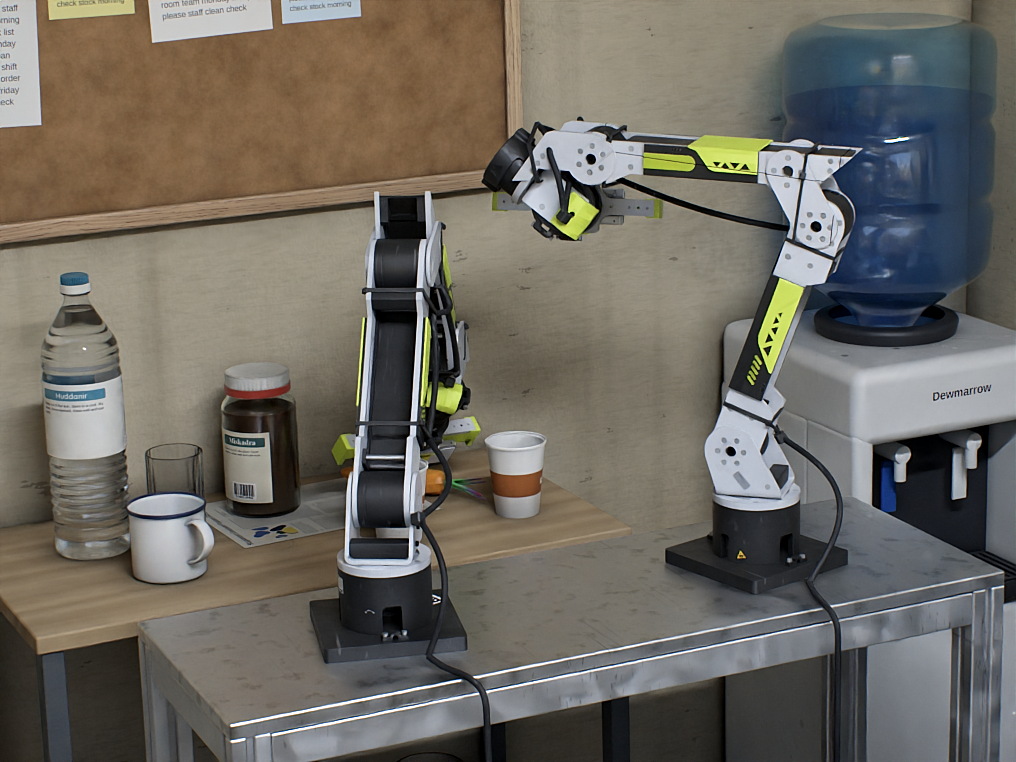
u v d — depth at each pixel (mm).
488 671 2326
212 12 2798
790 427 3074
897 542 2658
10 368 2798
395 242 2514
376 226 2554
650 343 3177
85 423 2663
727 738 3333
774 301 2491
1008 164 3268
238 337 2916
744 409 2537
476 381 3074
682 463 3240
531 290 3081
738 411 2538
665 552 2613
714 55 3127
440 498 2405
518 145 2560
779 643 2458
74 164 2766
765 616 2449
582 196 2551
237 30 2816
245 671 2342
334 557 2696
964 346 3031
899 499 3122
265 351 2936
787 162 2451
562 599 2513
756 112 3173
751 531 2549
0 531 2816
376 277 2506
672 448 3228
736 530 2555
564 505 2854
